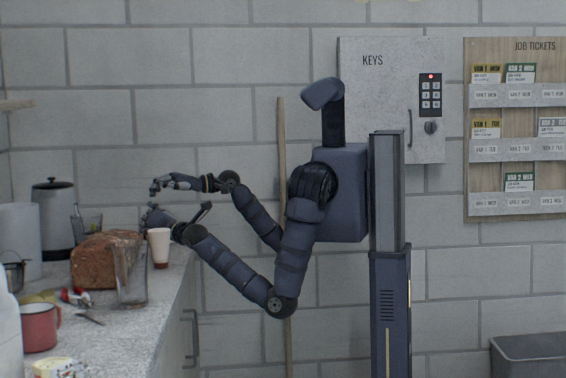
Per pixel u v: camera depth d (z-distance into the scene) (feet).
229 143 9.276
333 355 9.826
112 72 8.954
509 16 9.593
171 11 8.966
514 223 9.967
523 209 9.831
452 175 9.755
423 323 9.955
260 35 9.160
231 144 9.281
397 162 7.752
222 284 9.483
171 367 6.781
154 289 6.876
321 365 9.822
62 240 7.967
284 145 9.199
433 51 9.169
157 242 7.505
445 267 9.900
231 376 9.660
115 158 9.088
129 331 5.773
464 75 9.563
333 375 9.863
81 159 9.030
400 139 7.767
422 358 10.023
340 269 9.690
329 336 9.784
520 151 9.720
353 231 7.647
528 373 9.267
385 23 9.374
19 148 8.913
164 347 6.381
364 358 9.902
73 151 9.010
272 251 9.525
